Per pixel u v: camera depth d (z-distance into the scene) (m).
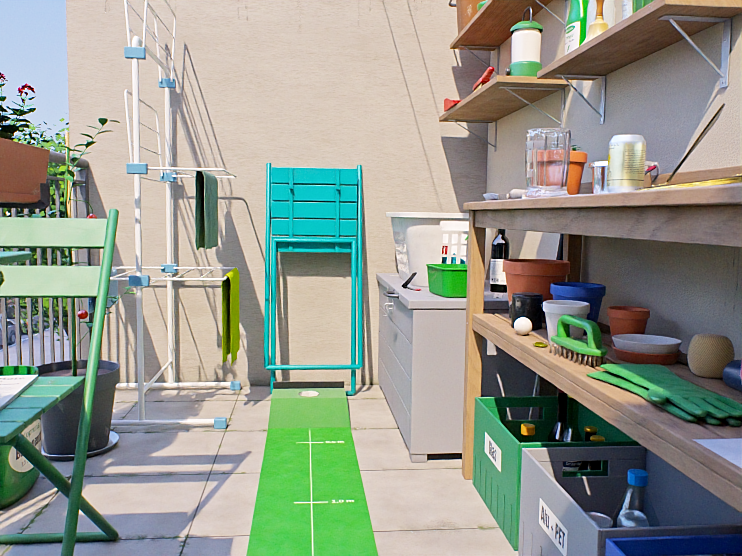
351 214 2.931
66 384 1.285
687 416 0.936
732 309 1.302
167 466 2.077
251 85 2.923
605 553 1.104
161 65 2.700
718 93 1.350
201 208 2.587
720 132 1.343
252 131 2.942
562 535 1.285
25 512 1.747
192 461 2.121
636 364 1.206
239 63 2.910
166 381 3.007
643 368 1.173
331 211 2.922
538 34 2.106
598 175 1.449
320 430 2.428
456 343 2.109
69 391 1.258
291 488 1.912
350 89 2.965
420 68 2.986
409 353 2.157
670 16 1.294
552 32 2.259
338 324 3.058
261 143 2.950
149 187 2.922
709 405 0.954
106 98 2.871
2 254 0.894
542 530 1.394
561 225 1.281
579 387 1.196
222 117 2.924
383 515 1.760
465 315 2.103
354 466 2.086
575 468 1.805
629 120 1.720
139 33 2.859
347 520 1.717
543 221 1.378
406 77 2.984
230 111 2.925
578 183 1.628
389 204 3.030
